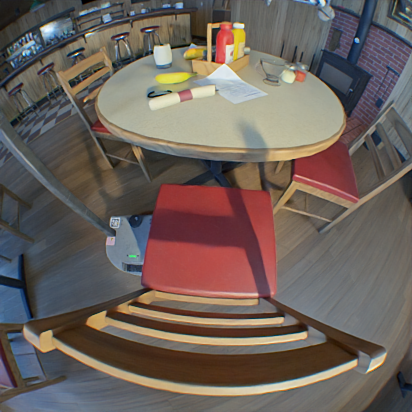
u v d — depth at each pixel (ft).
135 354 0.424
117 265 2.570
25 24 4.153
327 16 0.524
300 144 1.157
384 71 3.398
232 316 1.037
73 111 6.224
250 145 1.130
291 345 2.254
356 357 0.290
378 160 1.813
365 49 3.530
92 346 0.384
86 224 3.467
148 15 6.373
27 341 1.802
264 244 1.757
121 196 3.833
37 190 3.968
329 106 1.549
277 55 8.127
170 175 4.115
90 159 4.480
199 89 1.380
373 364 0.217
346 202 2.259
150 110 1.368
